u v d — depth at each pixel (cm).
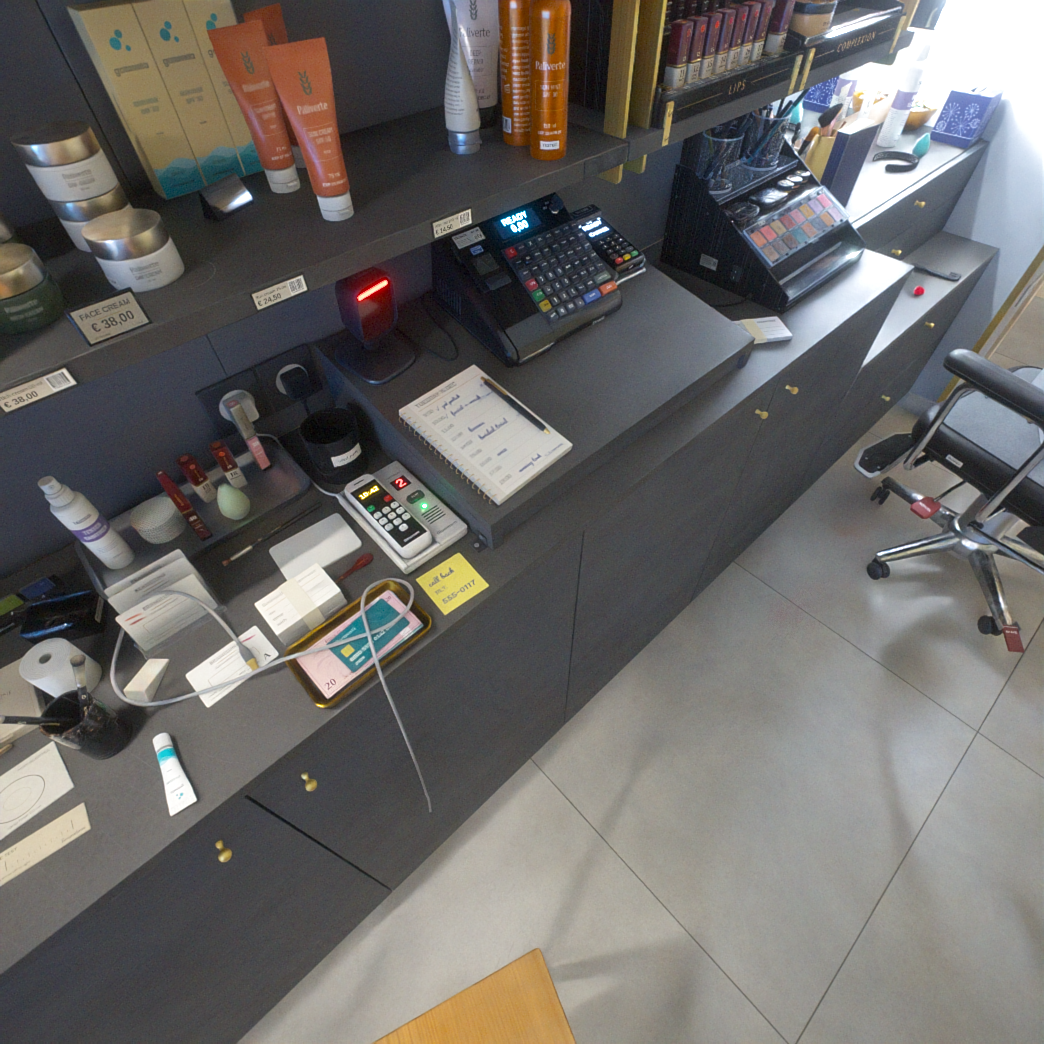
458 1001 40.9
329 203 55.1
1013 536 188.7
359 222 56.2
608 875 130.0
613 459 87.2
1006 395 122.0
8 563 74.3
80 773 59.4
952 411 150.5
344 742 68.3
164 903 61.1
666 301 99.9
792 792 140.4
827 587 177.4
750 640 166.4
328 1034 113.6
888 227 150.5
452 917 125.4
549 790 141.5
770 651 164.1
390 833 98.8
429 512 78.2
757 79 79.1
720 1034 112.7
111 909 55.1
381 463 87.5
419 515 77.9
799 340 106.2
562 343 91.4
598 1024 113.9
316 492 83.9
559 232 90.5
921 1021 113.4
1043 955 119.7
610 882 129.1
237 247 53.2
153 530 75.9
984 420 147.8
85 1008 62.2
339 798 76.3
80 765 59.9
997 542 161.2
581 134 70.9
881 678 158.5
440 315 91.8
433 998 116.8
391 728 75.0
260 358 81.9
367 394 81.5
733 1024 113.6
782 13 79.9
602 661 132.6
